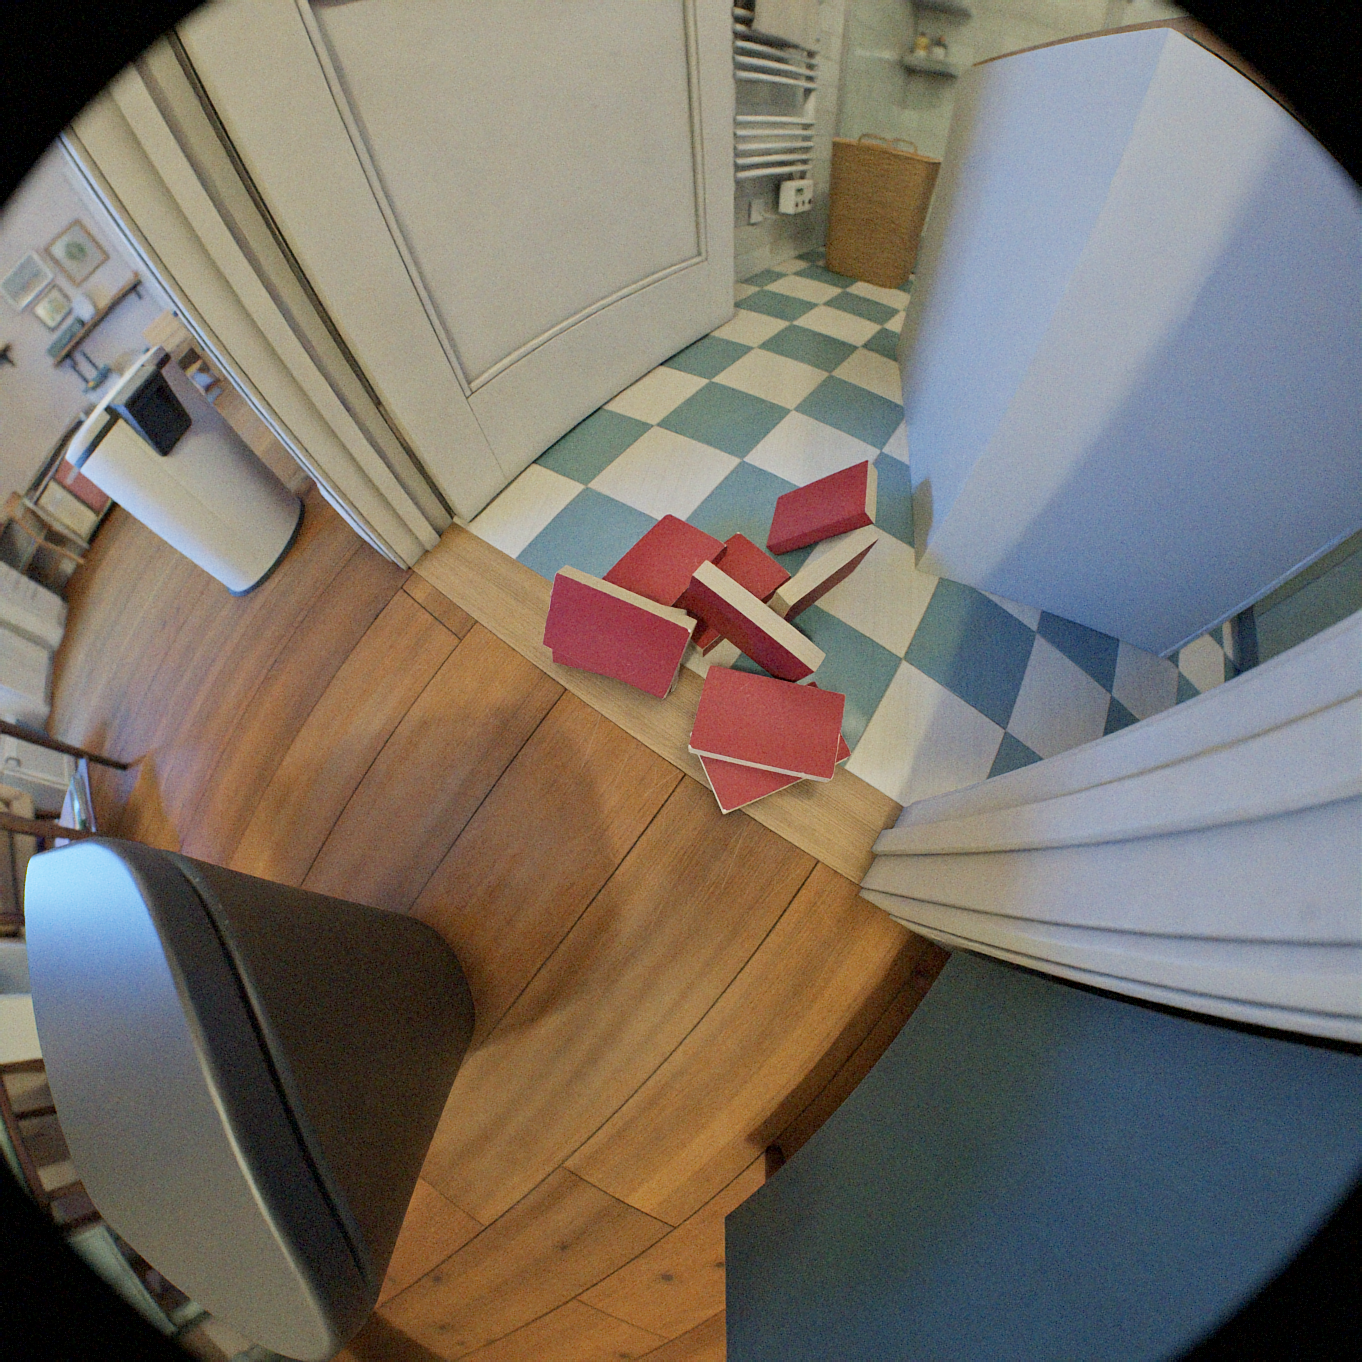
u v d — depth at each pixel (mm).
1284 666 80
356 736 633
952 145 340
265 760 626
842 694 562
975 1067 223
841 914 517
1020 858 241
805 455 772
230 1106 69
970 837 310
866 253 991
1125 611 544
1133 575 470
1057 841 202
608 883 548
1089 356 251
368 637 696
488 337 539
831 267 1116
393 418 516
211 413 486
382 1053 212
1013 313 307
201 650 739
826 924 515
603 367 769
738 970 502
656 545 652
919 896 353
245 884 192
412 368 463
